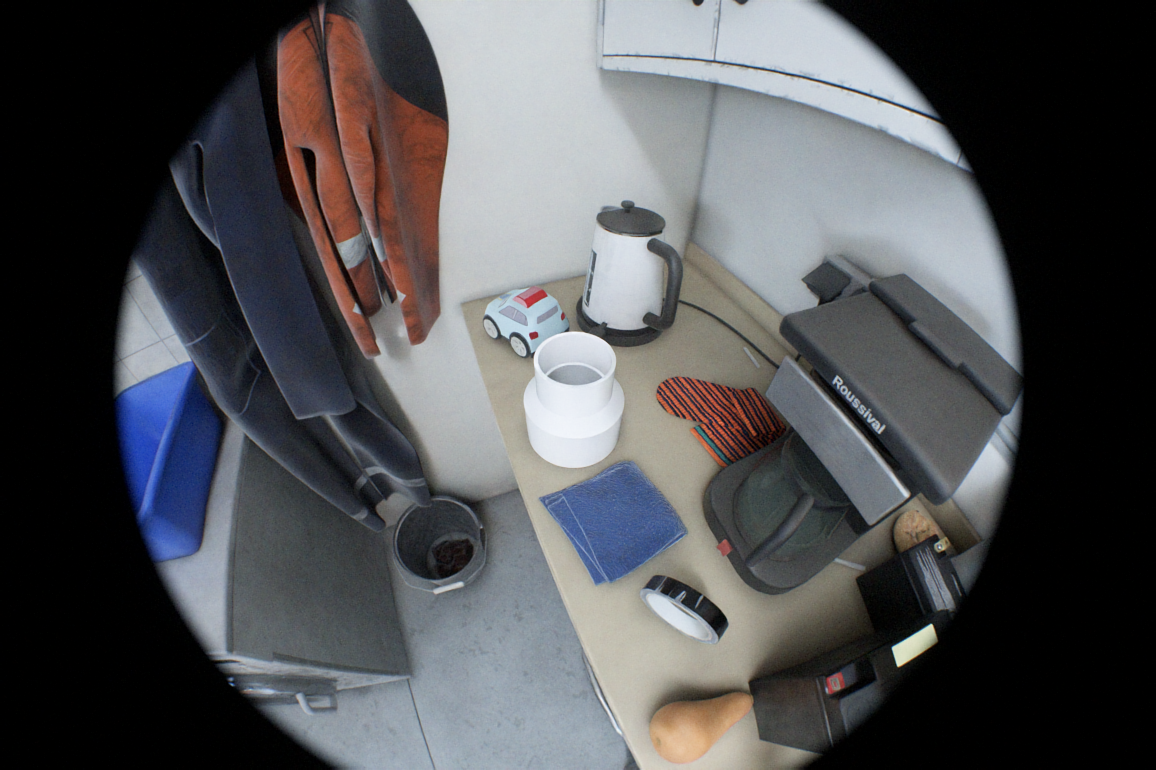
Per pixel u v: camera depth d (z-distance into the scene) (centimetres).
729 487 45.2
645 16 36.5
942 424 18.9
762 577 36.7
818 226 54.8
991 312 30.0
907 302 27.5
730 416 57.1
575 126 61.7
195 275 38.9
